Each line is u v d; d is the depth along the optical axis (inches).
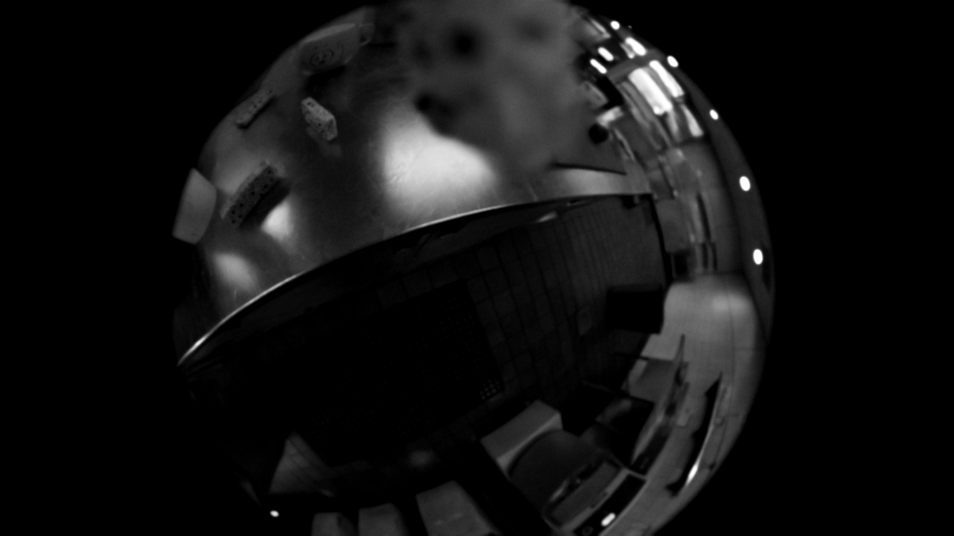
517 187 10.70
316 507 21.67
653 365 49.60
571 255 64.51
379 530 19.43
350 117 6.63
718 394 22.33
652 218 124.70
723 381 27.63
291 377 29.76
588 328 68.34
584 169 14.24
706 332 59.23
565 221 64.31
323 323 34.46
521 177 10.89
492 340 50.68
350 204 7.11
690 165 77.24
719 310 60.11
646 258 104.56
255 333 17.51
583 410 69.68
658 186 107.55
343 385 35.18
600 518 14.19
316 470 27.40
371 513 25.71
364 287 38.59
